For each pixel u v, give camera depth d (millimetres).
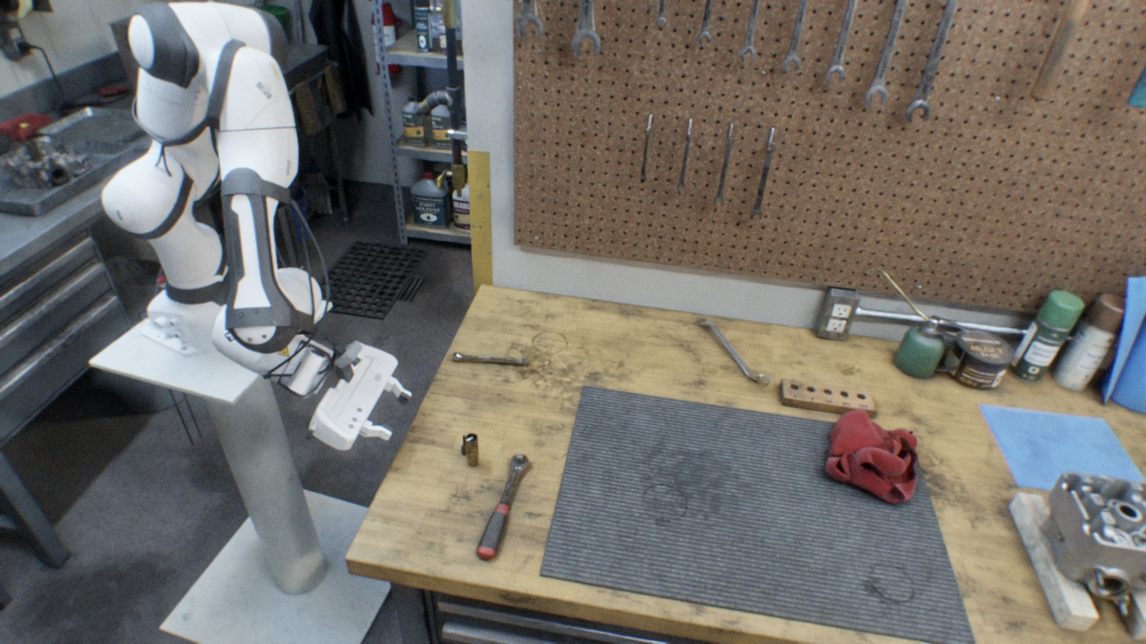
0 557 1916
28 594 1832
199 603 1832
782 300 1473
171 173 1140
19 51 2144
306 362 1011
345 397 1073
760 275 1421
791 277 1411
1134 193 1191
